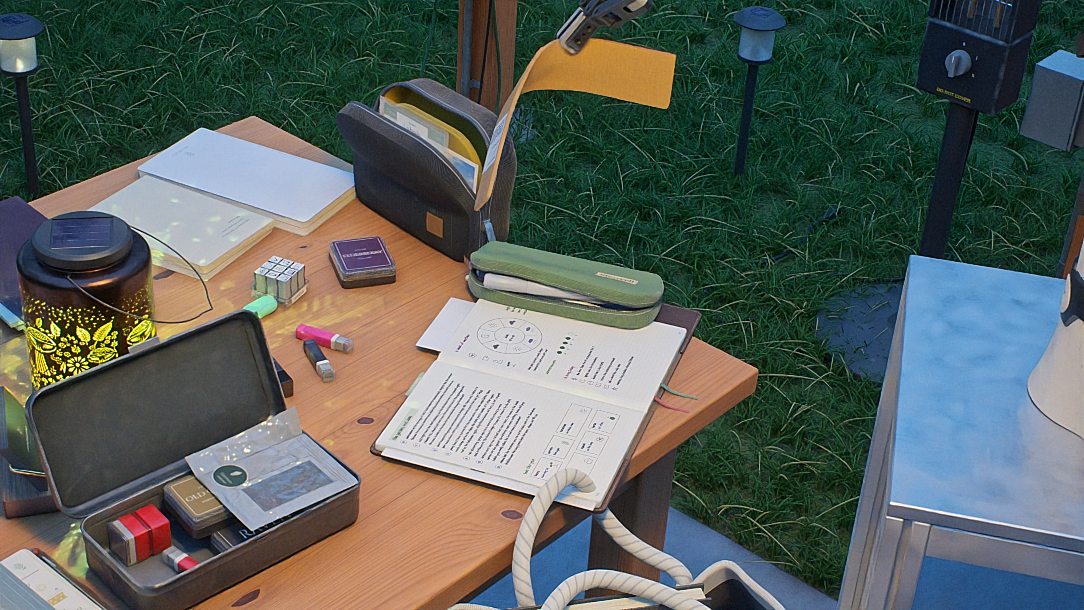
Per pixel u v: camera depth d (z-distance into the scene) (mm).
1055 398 1593
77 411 1350
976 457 1540
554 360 1614
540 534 1437
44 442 1333
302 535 1365
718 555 2532
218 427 1433
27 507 1387
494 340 1637
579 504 1436
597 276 1674
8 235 1730
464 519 1423
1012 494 1496
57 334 1447
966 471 1521
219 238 1753
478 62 3587
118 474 1374
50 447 1337
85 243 1442
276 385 1455
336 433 1513
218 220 1784
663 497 1708
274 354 1612
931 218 2897
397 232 1821
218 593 1329
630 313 1656
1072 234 3067
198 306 1674
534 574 2471
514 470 1467
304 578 1350
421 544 1393
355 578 1353
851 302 3115
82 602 1294
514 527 1418
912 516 1478
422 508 1432
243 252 1764
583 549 2524
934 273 1815
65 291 1421
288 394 1559
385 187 1805
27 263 1440
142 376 1387
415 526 1412
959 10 2753
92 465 1359
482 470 1465
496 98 3645
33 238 1445
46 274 1427
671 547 2540
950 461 1532
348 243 1756
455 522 1419
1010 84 2716
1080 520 1471
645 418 1558
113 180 1879
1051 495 1499
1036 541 1463
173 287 1701
